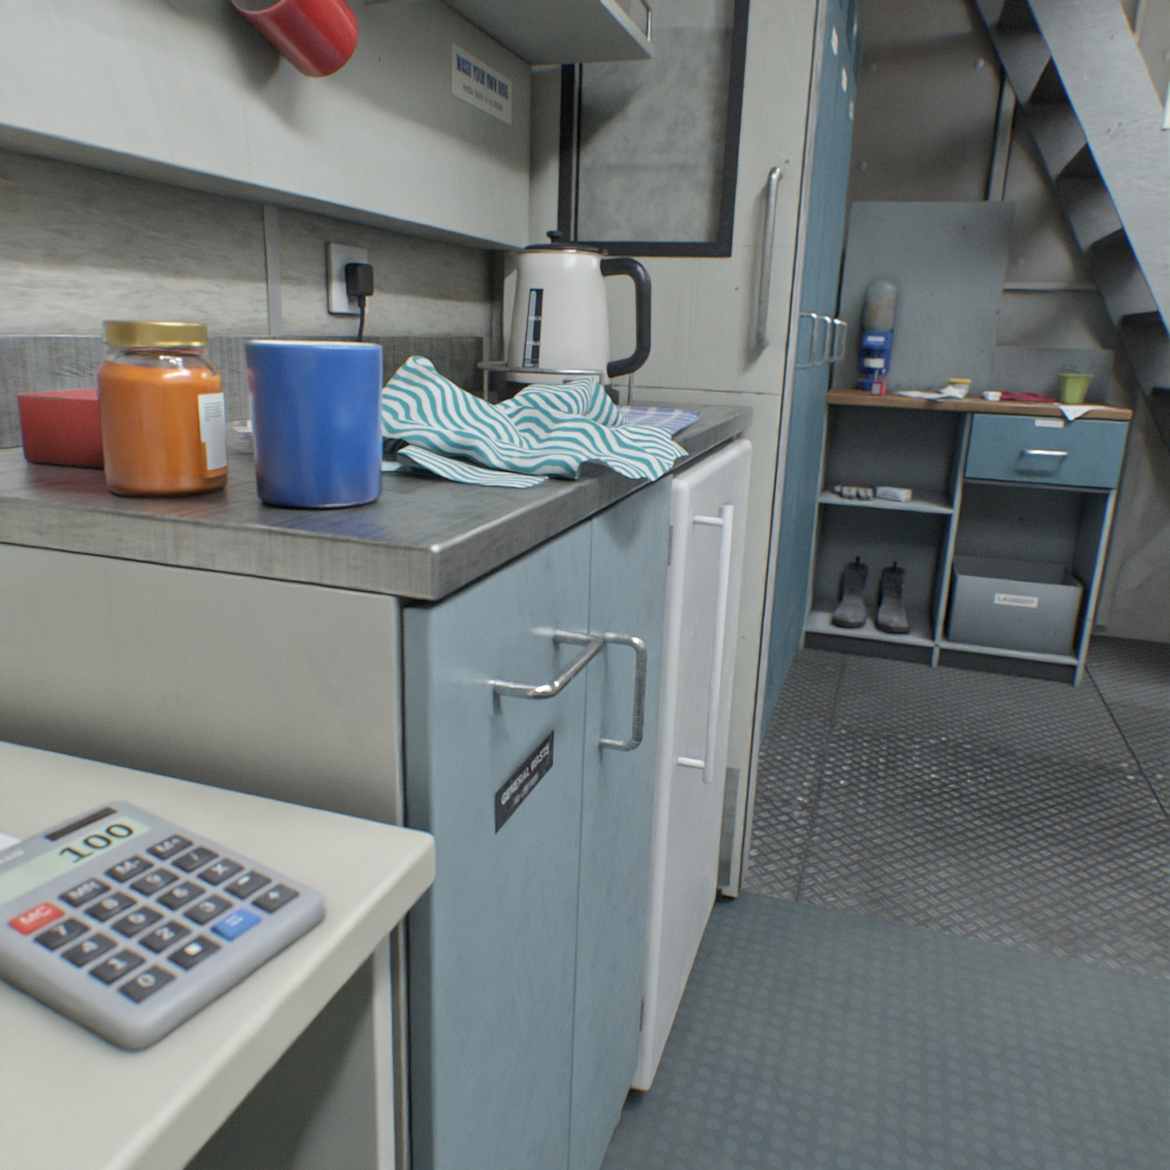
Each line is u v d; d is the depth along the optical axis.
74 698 0.586
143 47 0.742
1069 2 2.390
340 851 0.475
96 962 0.366
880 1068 1.338
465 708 0.549
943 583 2.919
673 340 1.508
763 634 1.626
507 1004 0.683
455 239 1.382
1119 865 1.891
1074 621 2.855
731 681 1.520
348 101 1.010
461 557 0.508
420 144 1.163
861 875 1.823
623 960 1.047
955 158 3.160
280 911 0.405
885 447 3.224
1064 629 2.869
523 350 1.319
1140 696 2.811
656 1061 1.249
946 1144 1.216
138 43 0.737
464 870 0.576
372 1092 0.533
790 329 1.492
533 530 0.608
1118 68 2.390
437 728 0.516
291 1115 0.558
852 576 3.194
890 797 2.138
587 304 1.302
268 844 0.479
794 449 2.051
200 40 0.798
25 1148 0.301
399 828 0.499
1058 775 2.277
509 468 0.708
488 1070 0.660
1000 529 3.169
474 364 1.564
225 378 0.992
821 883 1.792
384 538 0.492
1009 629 2.918
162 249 0.907
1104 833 2.013
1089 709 2.696
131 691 0.569
